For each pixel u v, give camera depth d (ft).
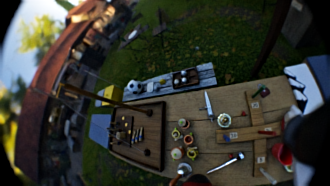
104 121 4.311
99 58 14.785
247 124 1.253
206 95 1.824
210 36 5.090
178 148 1.555
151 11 12.920
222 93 1.675
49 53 21.299
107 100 1.385
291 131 0.249
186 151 1.652
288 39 2.246
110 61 12.969
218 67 4.296
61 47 22.756
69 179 12.218
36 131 12.474
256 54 3.333
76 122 11.174
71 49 10.385
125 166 5.145
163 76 4.034
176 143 1.815
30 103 13.968
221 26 4.886
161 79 3.731
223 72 4.082
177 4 9.220
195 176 1.055
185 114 1.942
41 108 15.134
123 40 5.874
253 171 0.892
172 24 7.830
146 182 4.051
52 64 20.392
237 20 4.316
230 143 1.305
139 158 2.058
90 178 6.598
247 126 1.242
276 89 1.089
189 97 2.025
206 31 5.442
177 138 1.788
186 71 3.272
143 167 1.971
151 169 1.696
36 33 28.329
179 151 1.504
